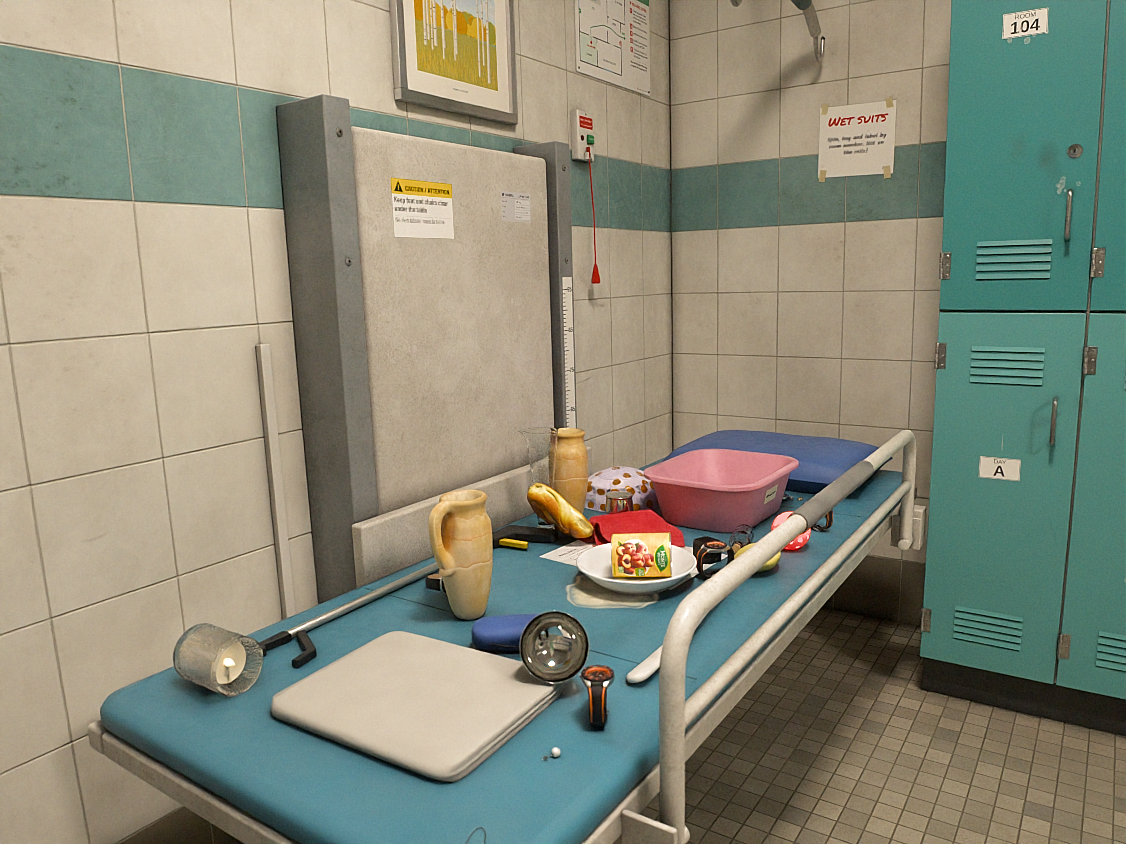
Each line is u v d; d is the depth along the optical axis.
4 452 1.114
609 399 2.462
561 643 1.077
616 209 2.411
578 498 1.770
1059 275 1.710
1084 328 1.700
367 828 0.796
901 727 1.920
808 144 2.411
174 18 1.263
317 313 1.453
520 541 1.615
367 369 1.487
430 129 1.751
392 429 1.571
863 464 1.448
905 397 2.375
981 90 1.734
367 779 0.877
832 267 2.432
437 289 1.643
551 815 0.809
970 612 1.923
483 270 1.757
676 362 2.779
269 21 1.404
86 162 1.173
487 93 1.880
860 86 2.301
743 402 2.665
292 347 1.501
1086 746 1.807
